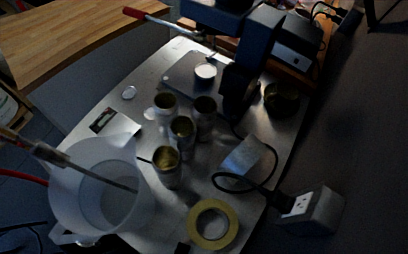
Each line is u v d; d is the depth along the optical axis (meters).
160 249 0.450
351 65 0.442
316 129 0.508
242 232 0.484
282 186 0.527
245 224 0.494
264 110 0.669
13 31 0.721
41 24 0.755
